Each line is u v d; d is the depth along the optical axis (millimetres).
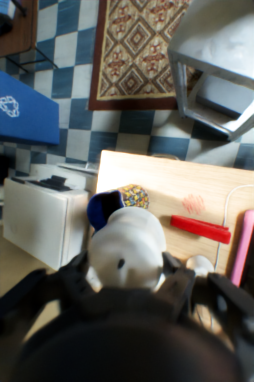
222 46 424
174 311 64
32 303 101
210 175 413
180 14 1043
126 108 1275
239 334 68
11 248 875
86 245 803
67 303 89
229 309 82
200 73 1023
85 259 140
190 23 452
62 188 767
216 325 440
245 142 953
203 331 62
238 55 410
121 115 1305
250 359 57
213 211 418
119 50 1258
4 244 899
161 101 1147
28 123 1307
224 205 405
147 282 130
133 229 125
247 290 385
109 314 63
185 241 458
